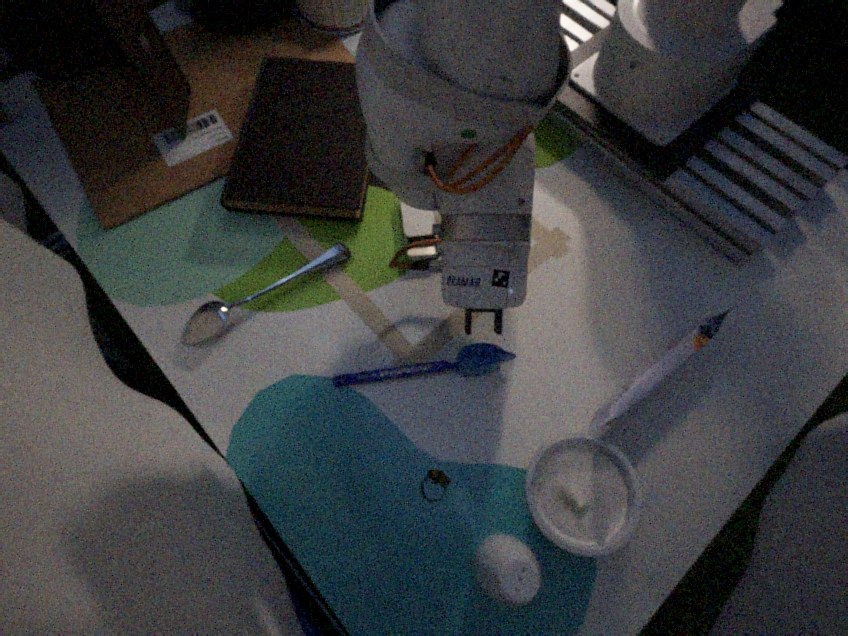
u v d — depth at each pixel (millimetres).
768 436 407
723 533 1045
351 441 401
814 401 419
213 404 412
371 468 393
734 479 393
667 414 413
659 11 408
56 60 528
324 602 977
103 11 390
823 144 477
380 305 450
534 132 532
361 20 583
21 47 501
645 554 371
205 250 471
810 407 417
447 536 374
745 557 1028
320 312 446
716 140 487
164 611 209
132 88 545
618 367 429
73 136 517
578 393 419
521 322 444
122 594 192
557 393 419
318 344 434
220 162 507
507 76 248
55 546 177
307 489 387
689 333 386
